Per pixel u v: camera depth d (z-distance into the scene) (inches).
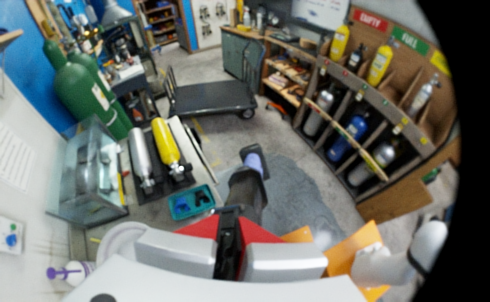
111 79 60.22
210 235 2.29
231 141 72.08
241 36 72.46
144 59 92.57
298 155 61.58
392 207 25.61
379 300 17.59
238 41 77.08
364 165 37.58
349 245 15.47
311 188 51.90
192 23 119.98
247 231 2.48
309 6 41.27
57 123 26.58
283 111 73.31
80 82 26.01
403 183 21.69
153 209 23.02
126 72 60.86
